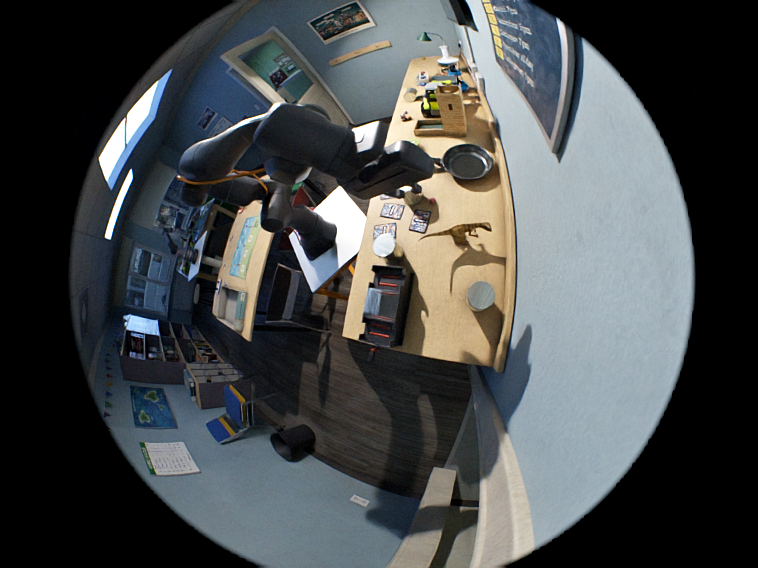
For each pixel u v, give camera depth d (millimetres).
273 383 1922
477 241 586
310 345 1818
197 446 722
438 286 606
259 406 1942
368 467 1289
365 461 1319
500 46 146
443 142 720
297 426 1561
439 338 568
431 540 288
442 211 654
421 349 581
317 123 208
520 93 197
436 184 687
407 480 1126
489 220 582
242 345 2299
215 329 2782
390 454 1268
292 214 663
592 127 66
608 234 92
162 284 2604
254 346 2175
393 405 1390
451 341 552
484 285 469
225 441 1017
